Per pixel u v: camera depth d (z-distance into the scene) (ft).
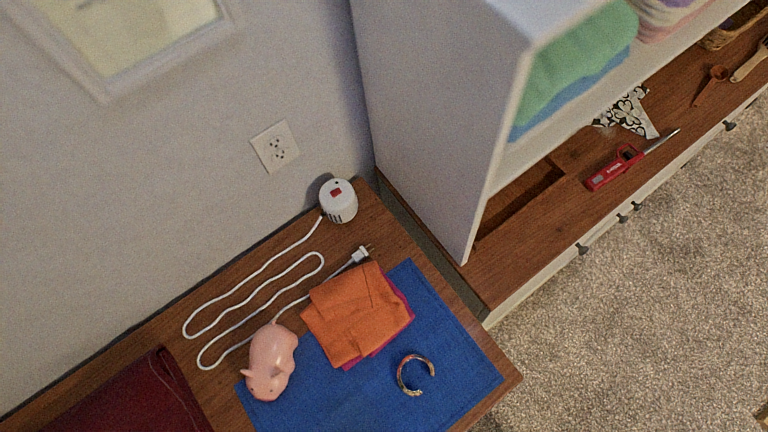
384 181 3.462
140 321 3.128
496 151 1.781
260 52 2.078
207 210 2.690
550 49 2.028
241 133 2.392
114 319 2.913
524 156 2.264
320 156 3.030
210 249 3.018
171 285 3.040
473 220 2.405
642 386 5.170
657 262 5.752
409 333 2.979
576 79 2.076
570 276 5.725
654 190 6.161
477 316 3.600
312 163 3.032
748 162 6.276
